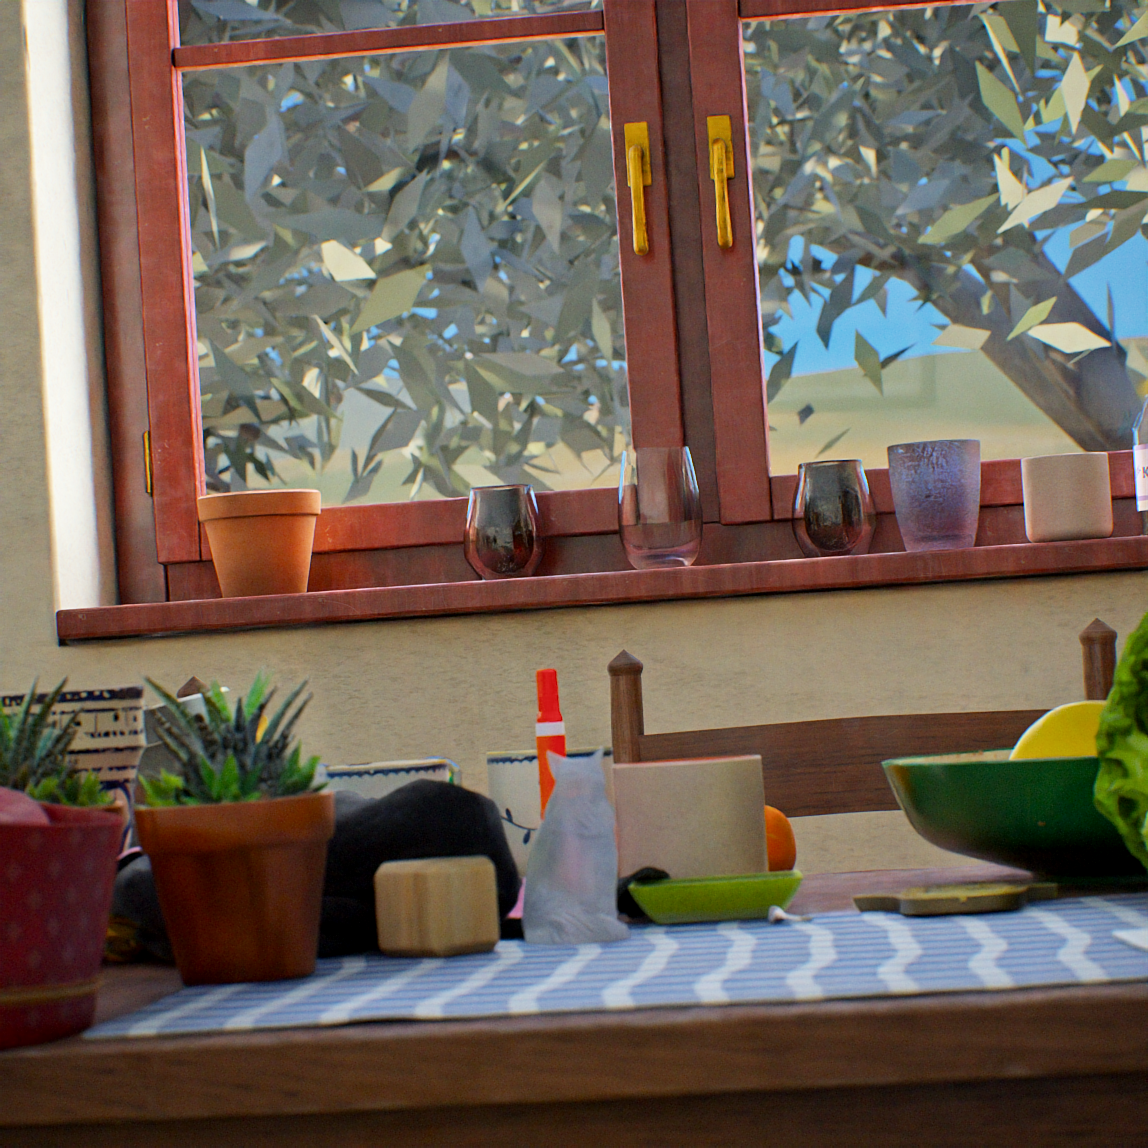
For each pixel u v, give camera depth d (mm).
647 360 3384
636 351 3386
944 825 1813
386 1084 1250
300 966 1508
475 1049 1247
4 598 3257
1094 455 3130
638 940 1619
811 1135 1267
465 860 1597
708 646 3177
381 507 3413
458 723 3203
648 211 3388
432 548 3430
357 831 1613
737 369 3374
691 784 1795
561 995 1351
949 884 1900
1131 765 1643
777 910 1662
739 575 3142
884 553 3131
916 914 1658
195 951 1499
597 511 3387
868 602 3160
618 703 2534
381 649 3212
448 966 1534
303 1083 1254
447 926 1580
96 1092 1263
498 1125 1281
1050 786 1750
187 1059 1260
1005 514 3363
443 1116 1284
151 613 3208
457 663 3204
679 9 3412
